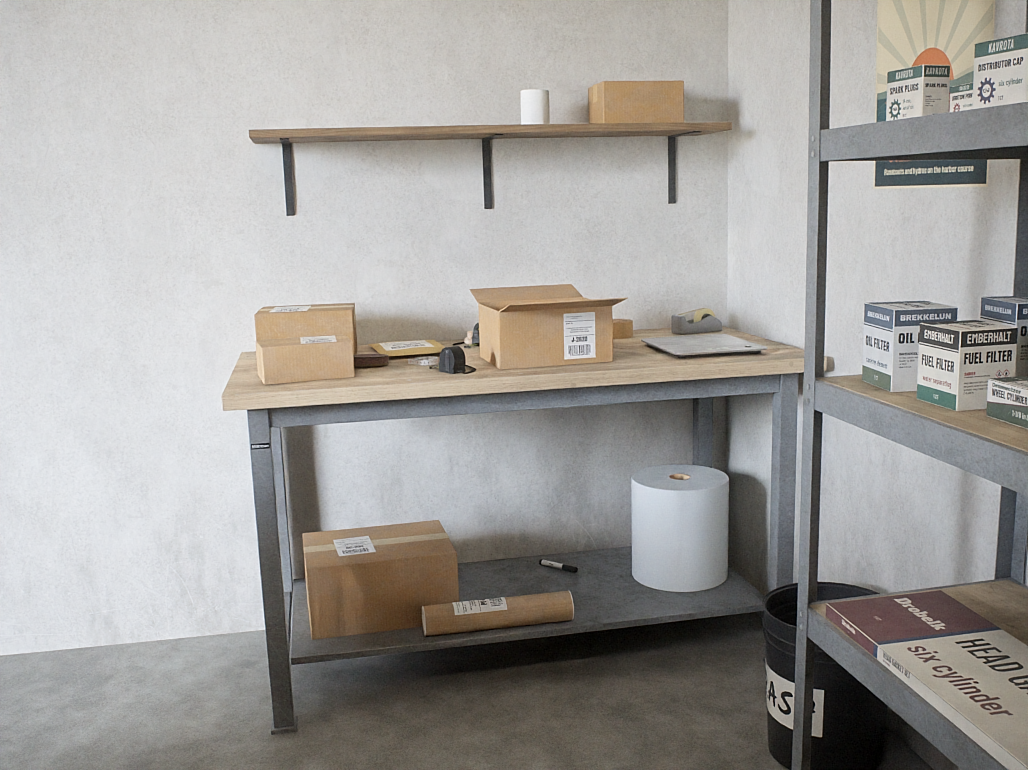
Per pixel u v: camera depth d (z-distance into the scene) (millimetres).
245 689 2730
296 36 2833
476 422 3139
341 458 3073
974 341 1453
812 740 2210
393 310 3026
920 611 1734
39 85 2719
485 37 2939
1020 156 1769
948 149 1329
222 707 2632
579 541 3280
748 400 3126
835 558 2643
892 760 2288
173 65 2780
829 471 2647
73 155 2769
